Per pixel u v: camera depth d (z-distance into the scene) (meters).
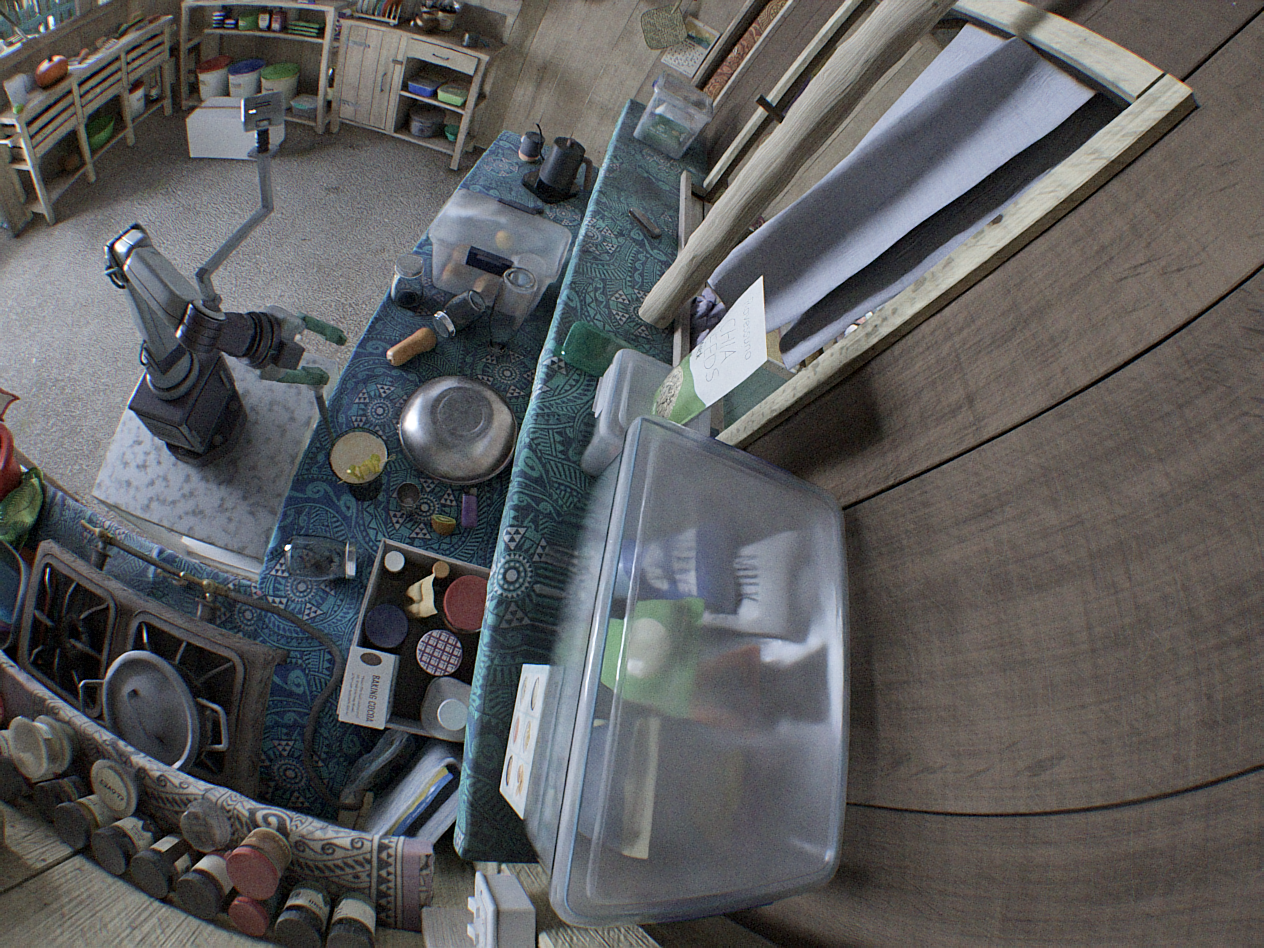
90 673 0.334
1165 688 0.164
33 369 0.726
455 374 1.040
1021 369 0.361
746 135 1.174
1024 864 0.195
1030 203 0.343
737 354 0.481
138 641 0.402
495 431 0.941
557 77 2.294
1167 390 0.218
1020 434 0.350
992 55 0.396
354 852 0.316
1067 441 0.303
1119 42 0.200
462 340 1.089
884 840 0.322
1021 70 0.377
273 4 1.179
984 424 0.390
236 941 0.126
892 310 0.515
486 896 0.274
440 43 1.743
